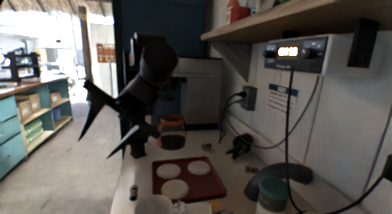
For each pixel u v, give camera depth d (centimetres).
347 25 37.2
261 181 44.7
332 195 50.3
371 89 42.2
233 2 79.5
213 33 71.0
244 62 93.4
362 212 42.6
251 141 86.7
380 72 40.2
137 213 40.8
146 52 31.3
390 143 38.8
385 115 39.6
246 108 91.6
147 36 38.5
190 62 99.3
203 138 102.9
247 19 46.2
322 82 55.5
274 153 74.7
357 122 45.5
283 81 71.4
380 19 29.9
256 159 83.5
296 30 47.3
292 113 66.9
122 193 58.9
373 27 31.7
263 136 84.4
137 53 38.1
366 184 44.1
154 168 72.3
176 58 33.3
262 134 86.3
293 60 39.1
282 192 41.4
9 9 435.4
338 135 50.4
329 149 53.2
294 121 66.4
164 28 133.7
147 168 72.9
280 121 73.7
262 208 43.4
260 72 86.5
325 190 52.4
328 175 53.6
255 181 56.8
